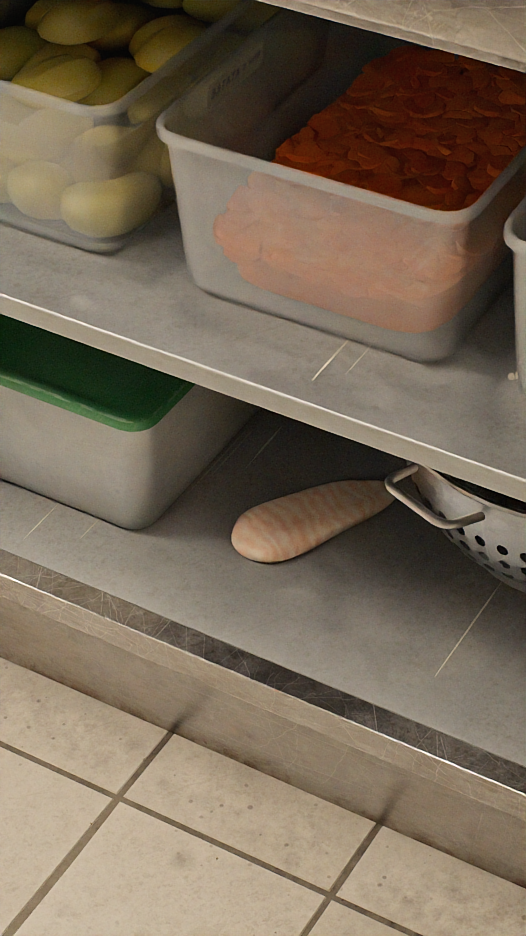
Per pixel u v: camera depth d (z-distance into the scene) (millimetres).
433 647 1711
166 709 1861
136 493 1784
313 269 1503
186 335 1528
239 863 1762
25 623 1899
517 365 1496
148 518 1813
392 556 1798
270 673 1690
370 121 1669
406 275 1492
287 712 1684
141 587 1770
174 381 1746
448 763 1613
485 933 1704
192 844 1779
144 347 1519
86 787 1830
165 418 1754
